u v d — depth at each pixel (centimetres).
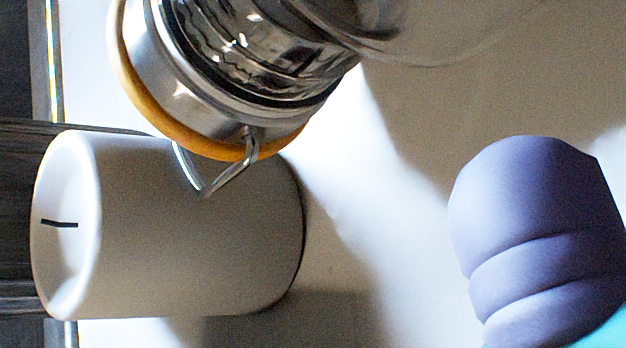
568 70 17.5
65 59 41.3
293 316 24.8
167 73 19.0
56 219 24.5
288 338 24.9
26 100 69.3
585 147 17.1
